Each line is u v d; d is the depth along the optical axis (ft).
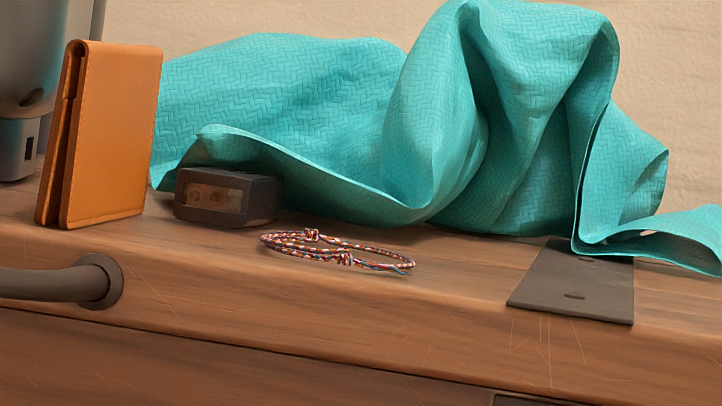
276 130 2.762
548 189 2.781
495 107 2.739
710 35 3.324
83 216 2.112
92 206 2.143
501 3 2.669
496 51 2.584
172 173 2.615
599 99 2.667
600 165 2.788
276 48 2.770
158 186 2.680
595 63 2.710
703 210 2.694
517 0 2.702
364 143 2.703
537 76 2.607
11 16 2.393
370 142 2.694
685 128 3.340
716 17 3.320
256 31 3.460
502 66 2.588
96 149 2.125
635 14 3.343
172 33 3.487
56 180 2.080
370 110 2.768
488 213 2.725
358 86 2.781
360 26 3.427
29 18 2.400
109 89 2.142
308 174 2.427
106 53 2.109
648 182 2.873
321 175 2.418
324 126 2.780
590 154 2.640
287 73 2.751
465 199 2.747
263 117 2.746
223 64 2.758
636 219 2.860
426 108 2.509
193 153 2.447
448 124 2.516
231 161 2.441
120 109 2.203
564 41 2.637
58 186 2.093
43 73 2.430
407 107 2.529
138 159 2.322
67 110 2.062
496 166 2.720
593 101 2.676
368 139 2.702
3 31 2.393
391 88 2.764
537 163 2.783
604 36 2.676
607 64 2.687
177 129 2.744
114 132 2.192
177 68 2.751
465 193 2.750
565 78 2.631
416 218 2.490
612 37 2.669
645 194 2.868
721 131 3.330
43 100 2.466
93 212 2.151
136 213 2.354
